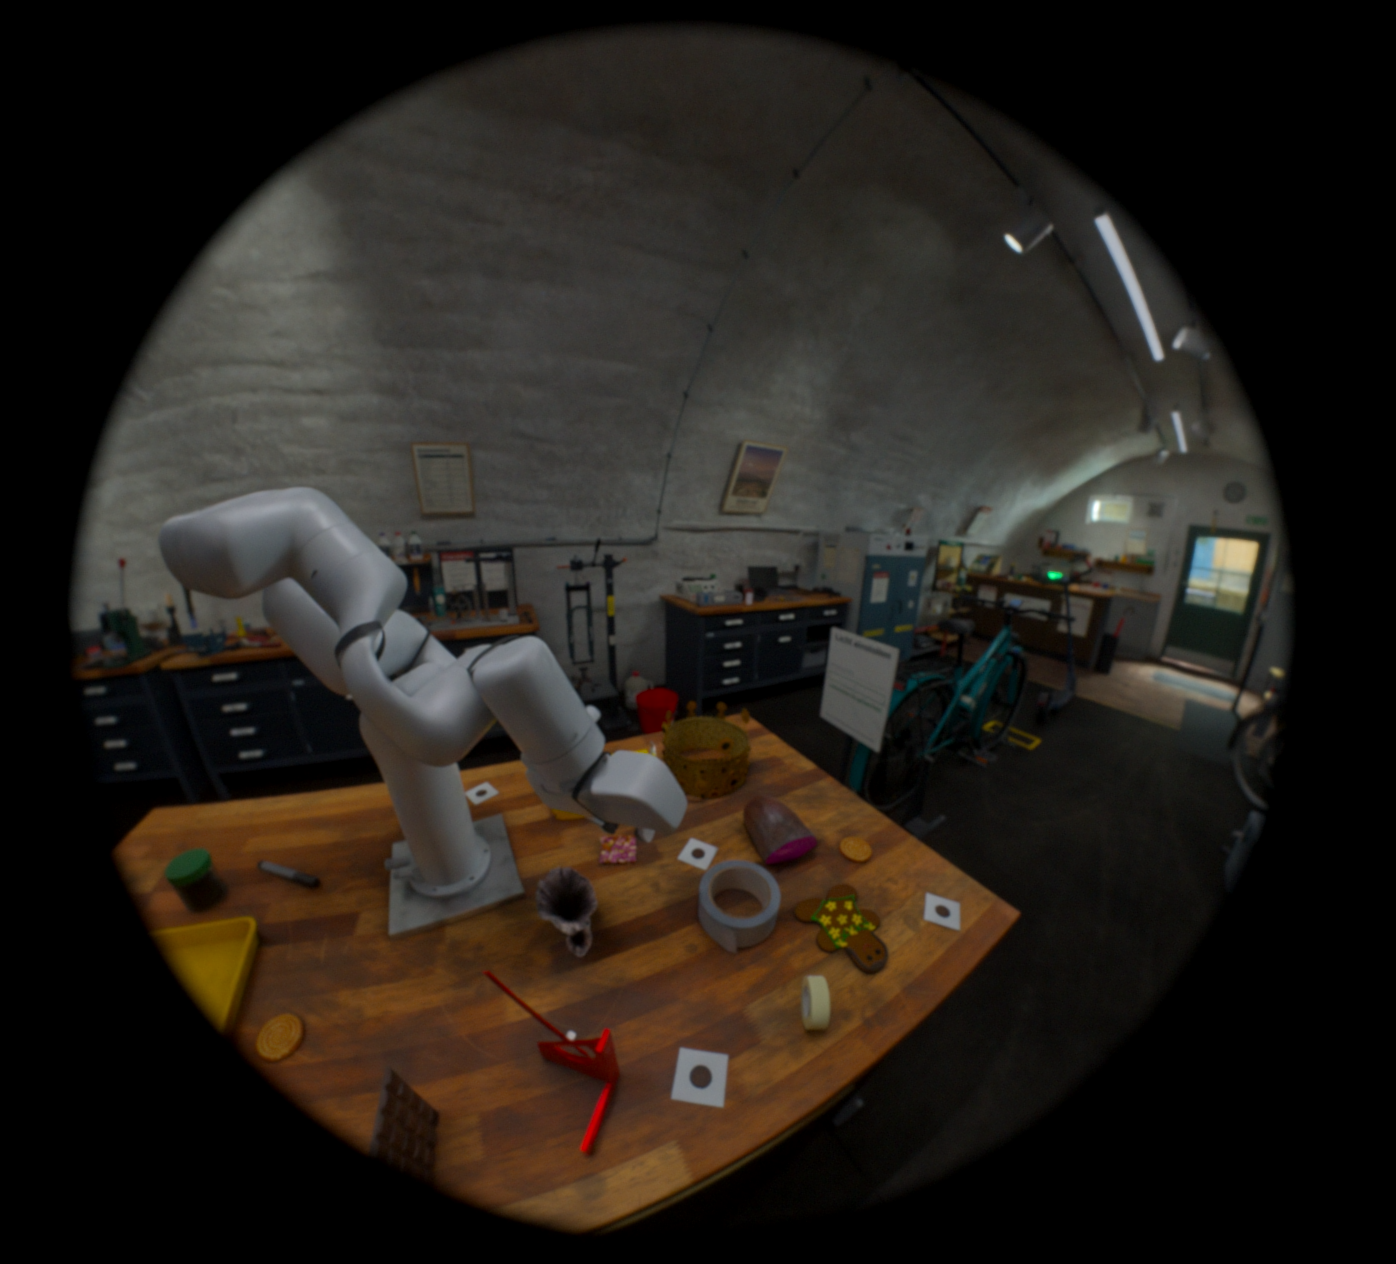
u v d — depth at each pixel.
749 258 1.539
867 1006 0.339
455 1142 0.200
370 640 0.291
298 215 0.845
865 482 3.417
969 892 0.471
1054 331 1.912
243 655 1.401
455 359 1.637
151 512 1.353
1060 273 1.431
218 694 1.388
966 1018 0.807
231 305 0.984
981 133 0.807
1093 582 4.887
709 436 2.530
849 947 0.407
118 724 1.134
